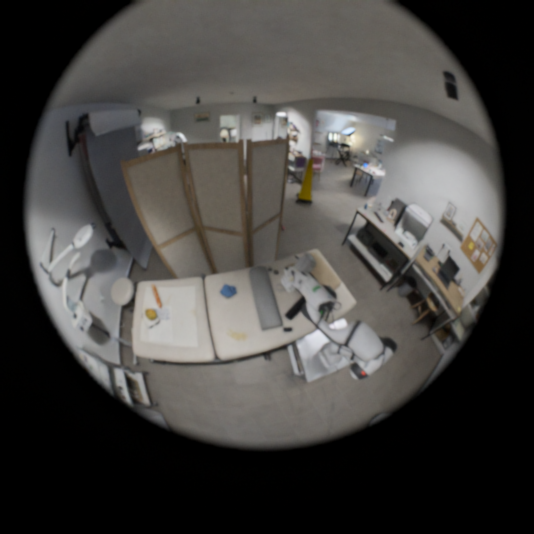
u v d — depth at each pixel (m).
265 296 0.914
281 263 1.255
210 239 1.327
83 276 0.557
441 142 0.787
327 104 2.724
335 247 2.308
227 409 0.377
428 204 1.182
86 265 0.662
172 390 0.407
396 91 0.909
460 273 0.497
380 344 0.243
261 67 1.288
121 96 1.009
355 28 0.281
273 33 0.548
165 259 1.071
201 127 4.992
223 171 0.940
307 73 1.355
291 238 2.498
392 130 4.816
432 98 0.490
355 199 3.788
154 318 0.653
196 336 0.662
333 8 0.178
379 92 1.219
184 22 0.275
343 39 0.449
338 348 0.474
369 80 0.991
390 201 1.848
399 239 1.359
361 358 0.248
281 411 0.386
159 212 0.924
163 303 0.810
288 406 0.440
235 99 3.971
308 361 0.632
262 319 0.783
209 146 0.852
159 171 0.823
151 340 0.525
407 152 1.390
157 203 0.890
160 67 0.778
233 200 1.048
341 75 1.149
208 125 5.048
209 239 1.330
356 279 1.743
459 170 0.599
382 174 3.730
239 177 0.935
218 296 0.956
